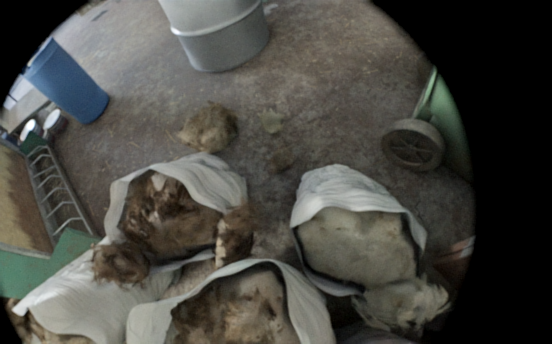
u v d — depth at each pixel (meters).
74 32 3.001
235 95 1.294
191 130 1.110
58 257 1.032
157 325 0.351
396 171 0.874
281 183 1.015
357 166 0.934
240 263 0.376
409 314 0.342
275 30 1.410
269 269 0.349
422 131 0.659
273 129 1.086
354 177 0.616
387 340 0.408
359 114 1.012
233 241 0.457
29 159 1.648
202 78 1.442
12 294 0.912
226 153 1.167
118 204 0.552
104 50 2.163
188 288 0.979
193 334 0.300
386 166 0.894
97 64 2.079
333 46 1.210
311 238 0.471
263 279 0.312
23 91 2.840
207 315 0.314
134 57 1.859
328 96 1.099
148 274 0.495
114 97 1.710
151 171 0.569
